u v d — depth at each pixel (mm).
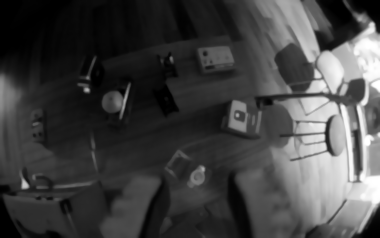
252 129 581
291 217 51
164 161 572
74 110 532
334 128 989
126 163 546
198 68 646
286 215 53
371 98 1255
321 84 1818
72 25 1296
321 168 1627
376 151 1174
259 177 87
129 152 554
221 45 683
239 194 78
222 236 1296
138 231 56
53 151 491
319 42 1992
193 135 605
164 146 580
